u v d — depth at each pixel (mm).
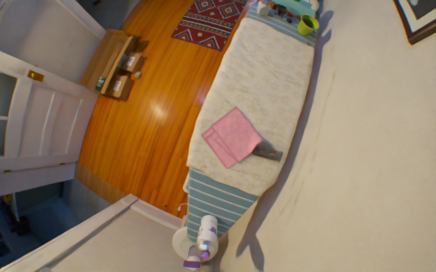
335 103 469
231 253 823
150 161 1512
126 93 1502
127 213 1190
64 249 452
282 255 408
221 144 612
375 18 259
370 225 184
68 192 1497
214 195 613
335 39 541
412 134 149
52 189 1273
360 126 320
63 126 1148
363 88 332
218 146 613
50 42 706
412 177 128
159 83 1538
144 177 1506
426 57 96
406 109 171
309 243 331
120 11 1581
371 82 299
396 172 171
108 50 1405
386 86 239
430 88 100
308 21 589
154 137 1520
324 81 587
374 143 256
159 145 1517
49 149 1016
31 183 808
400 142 178
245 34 632
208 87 1535
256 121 620
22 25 332
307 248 326
